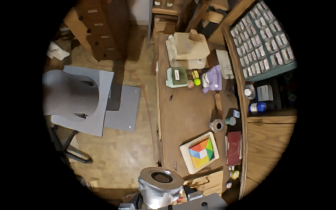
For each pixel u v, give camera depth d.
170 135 0.468
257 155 0.288
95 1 0.391
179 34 0.496
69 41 1.050
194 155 0.438
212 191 0.422
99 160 0.879
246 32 0.383
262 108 0.313
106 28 0.614
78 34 0.590
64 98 0.250
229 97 0.587
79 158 0.748
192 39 0.503
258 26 0.311
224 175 0.476
